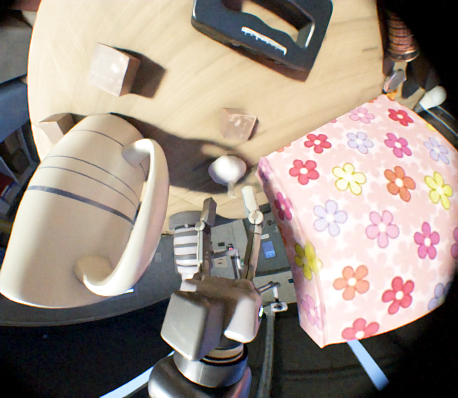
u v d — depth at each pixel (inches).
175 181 8.02
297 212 4.14
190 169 7.03
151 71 2.06
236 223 118.31
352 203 2.16
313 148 4.07
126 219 2.89
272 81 2.40
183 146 5.30
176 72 2.25
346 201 2.41
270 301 60.93
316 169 3.82
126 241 2.89
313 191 3.77
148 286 78.07
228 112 3.24
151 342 37.66
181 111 3.62
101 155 2.17
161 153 2.33
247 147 5.70
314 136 4.06
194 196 10.64
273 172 5.61
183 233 13.35
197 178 8.03
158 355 26.28
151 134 4.34
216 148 5.66
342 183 2.67
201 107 3.56
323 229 2.97
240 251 102.25
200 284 2.05
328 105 2.48
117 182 2.57
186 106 3.46
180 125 4.21
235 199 12.68
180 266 11.99
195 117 3.95
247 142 5.37
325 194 3.27
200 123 4.23
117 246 2.31
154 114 3.52
